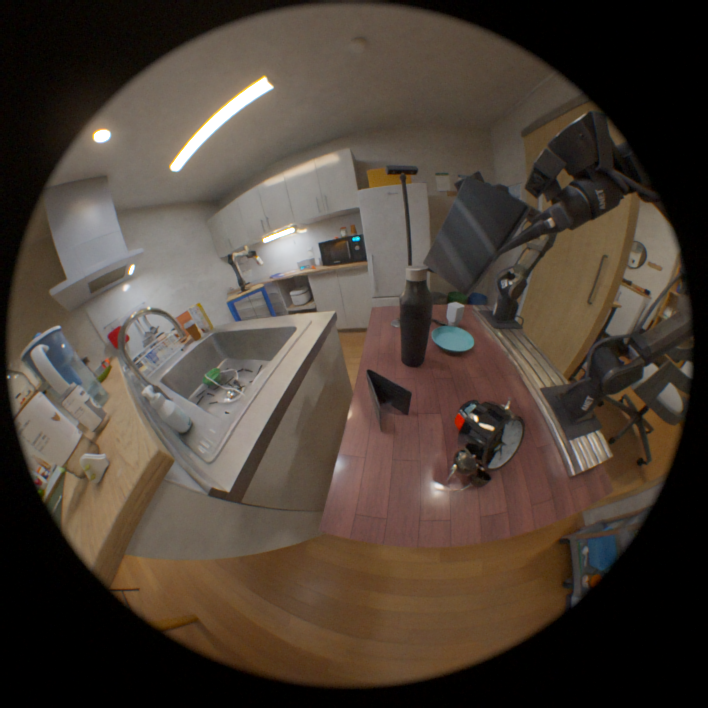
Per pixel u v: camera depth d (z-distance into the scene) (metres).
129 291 0.800
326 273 1.673
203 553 0.079
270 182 1.187
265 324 0.678
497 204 0.134
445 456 0.239
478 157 0.803
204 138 0.427
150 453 0.083
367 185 1.320
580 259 0.364
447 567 0.297
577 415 0.140
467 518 0.142
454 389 0.354
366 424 0.332
